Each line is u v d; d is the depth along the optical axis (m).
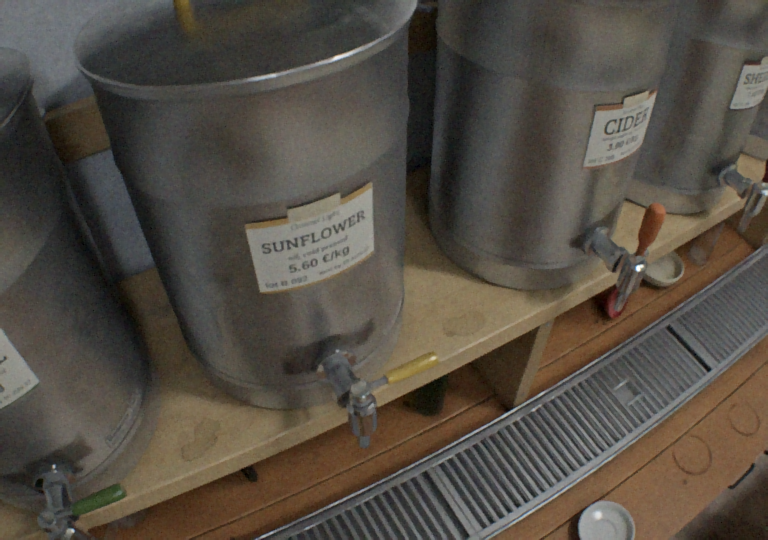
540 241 0.632
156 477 0.539
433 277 0.714
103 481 0.510
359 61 0.349
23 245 0.352
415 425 0.914
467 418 0.919
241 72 0.322
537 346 0.791
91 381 0.454
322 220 0.421
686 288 1.086
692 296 1.044
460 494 0.824
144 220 0.448
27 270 0.359
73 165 0.606
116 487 0.413
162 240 0.446
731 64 0.599
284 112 0.348
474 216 0.650
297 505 0.825
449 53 0.557
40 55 0.507
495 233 0.646
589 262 0.681
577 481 0.807
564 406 0.904
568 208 0.596
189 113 0.339
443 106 0.611
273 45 0.336
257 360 0.527
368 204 0.443
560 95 0.500
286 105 0.345
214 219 0.402
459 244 0.698
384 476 0.855
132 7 0.404
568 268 0.669
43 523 0.389
